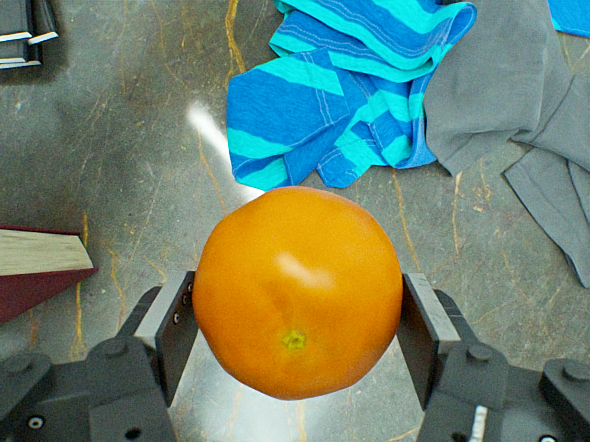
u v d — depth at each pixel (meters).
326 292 0.105
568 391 0.084
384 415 0.364
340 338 0.110
